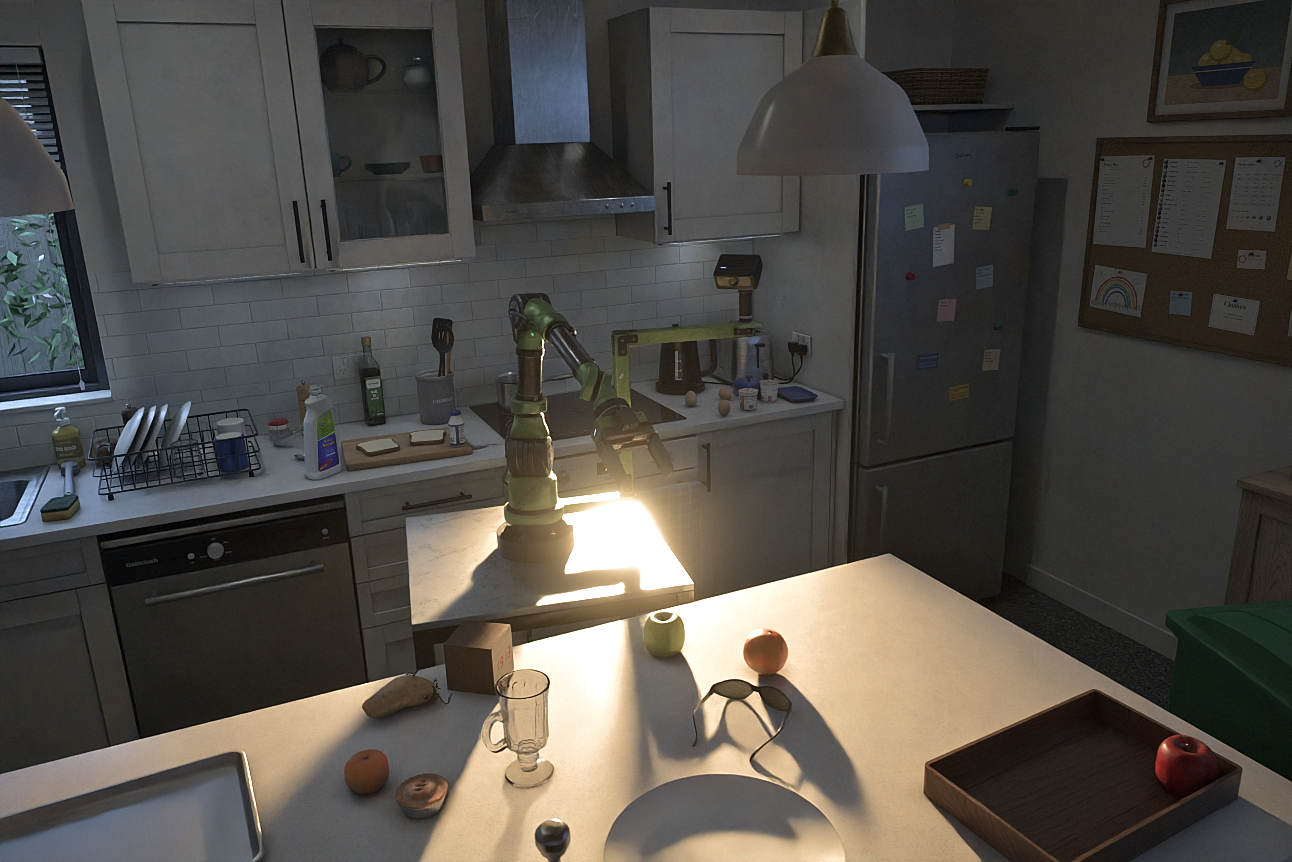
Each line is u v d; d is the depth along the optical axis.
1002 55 3.598
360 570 2.722
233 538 2.535
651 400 3.305
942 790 1.272
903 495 3.364
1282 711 1.737
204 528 2.503
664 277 3.530
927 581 1.926
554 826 0.850
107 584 2.458
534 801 1.317
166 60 2.433
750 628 1.763
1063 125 3.394
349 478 2.633
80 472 2.752
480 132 3.126
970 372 3.352
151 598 2.436
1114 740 1.404
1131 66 3.119
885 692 1.548
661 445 1.657
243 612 2.599
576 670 1.641
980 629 1.734
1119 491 3.407
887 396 3.154
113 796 1.347
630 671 1.632
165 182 2.500
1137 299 3.209
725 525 3.237
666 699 1.547
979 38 3.688
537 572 1.981
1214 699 1.940
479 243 3.206
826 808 1.286
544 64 2.925
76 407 2.821
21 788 1.377
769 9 3.450
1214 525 3.091
